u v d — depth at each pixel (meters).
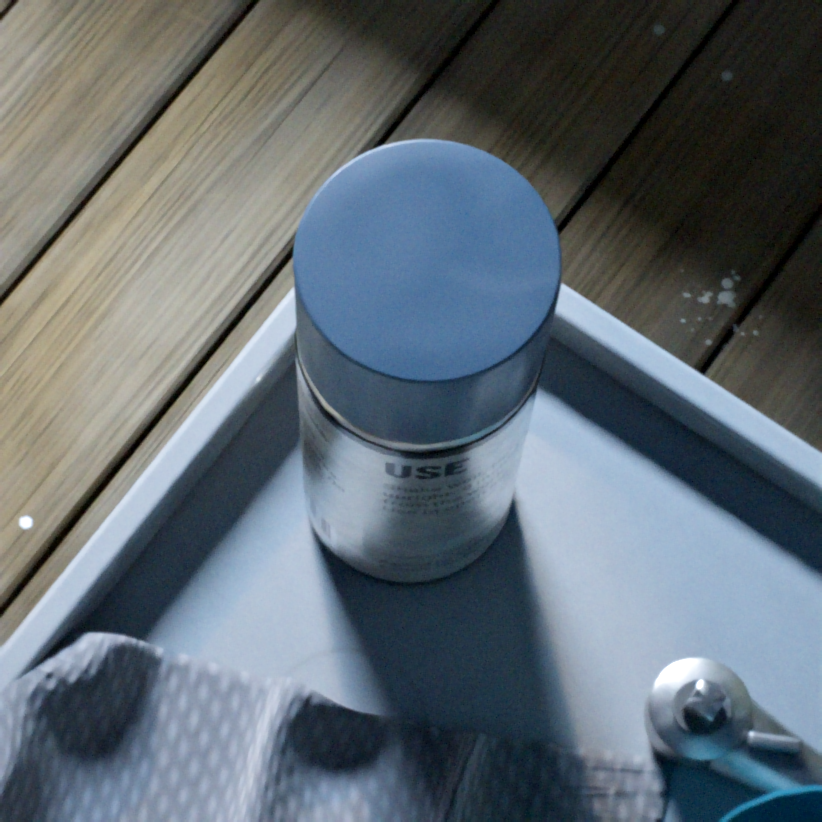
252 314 1.719
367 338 0.580
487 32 1.795
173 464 0.759
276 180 1.753
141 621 0.764
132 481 1.676
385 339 0.580
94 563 0.748
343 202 0.592
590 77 1.784
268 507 0.777
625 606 0.768
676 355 1.712
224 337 1.729
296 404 0.789
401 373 0.578
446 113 1.773
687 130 1.770
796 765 0.734
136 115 1.769
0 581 1.651
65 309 1.718
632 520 0.777
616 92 1.780
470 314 0.583
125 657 0.744
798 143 1.768
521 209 0.592
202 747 0.749
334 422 0.632
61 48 1.786
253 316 1.718
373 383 0.586
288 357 0.781
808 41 1.795
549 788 0.747
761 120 1.773
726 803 0.748
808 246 1.741
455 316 0.583
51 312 1.717
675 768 0.751
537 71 1.785
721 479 0.782
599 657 0.762
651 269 1.733
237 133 1.765
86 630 0.763
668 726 0.735
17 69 1.780
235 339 1.712
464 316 0.583
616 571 0.772
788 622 0.767
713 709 0.724
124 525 0.752
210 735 0.751
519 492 0.780
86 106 1.770
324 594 0.768
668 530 0.776
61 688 0.738
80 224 1.739
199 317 1.717
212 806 0.743
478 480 0.668
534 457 0.784
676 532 0.776
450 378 0.577
